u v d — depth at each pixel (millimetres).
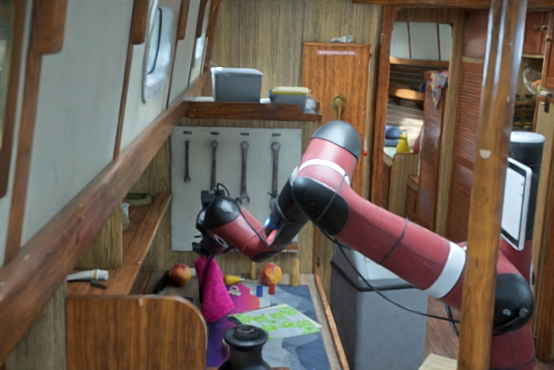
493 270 819
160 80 1438
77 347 841
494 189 795
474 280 822
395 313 3079
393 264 1255
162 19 1536
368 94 3444
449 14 5060
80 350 842
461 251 1275
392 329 3092
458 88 5179
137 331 841
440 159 5341
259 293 2141
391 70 7534
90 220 776
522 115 4496
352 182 3402
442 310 4396
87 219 761
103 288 1451
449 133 5249
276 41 3363
